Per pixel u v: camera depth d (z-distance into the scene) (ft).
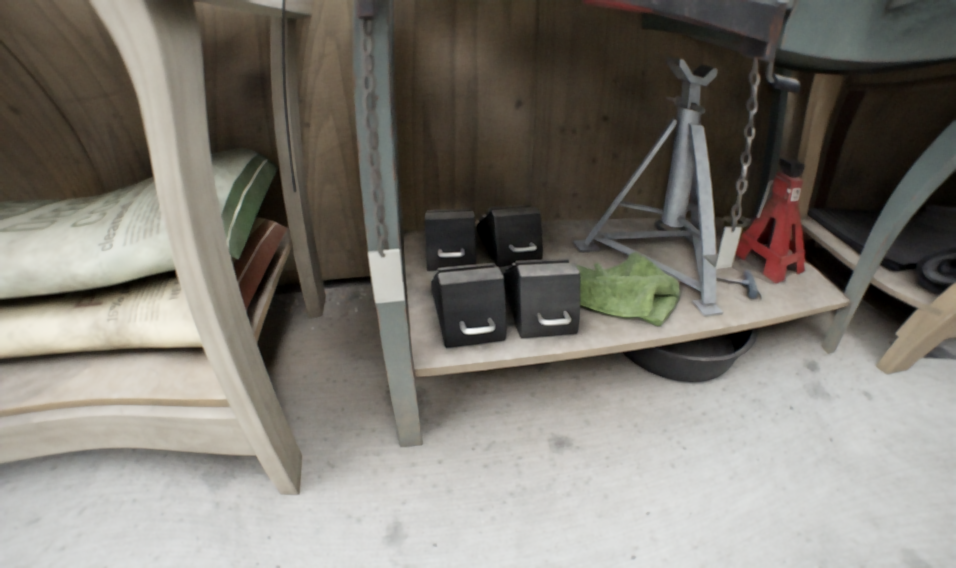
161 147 1.061
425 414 2.694
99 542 1.656
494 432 2.581
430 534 1.996
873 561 1.623
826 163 4.009
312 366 3.023
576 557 1.867
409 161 3.375
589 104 3.336
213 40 2.427
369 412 2.690
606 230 3.570
